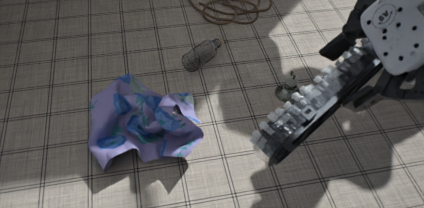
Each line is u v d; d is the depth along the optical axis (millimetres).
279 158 433
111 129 639
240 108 708
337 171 624
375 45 441
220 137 663
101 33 842
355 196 595
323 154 645
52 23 861
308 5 930
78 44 816
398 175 621
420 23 402
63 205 574
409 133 678
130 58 791
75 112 693
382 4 445
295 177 615
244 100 721
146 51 806
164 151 614
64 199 581
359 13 488
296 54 811
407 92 413
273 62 793
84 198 582
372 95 442
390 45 424
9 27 849
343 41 493
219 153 642
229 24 873
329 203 586
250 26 870
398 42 417
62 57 788
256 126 681
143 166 622
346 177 617
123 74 760
